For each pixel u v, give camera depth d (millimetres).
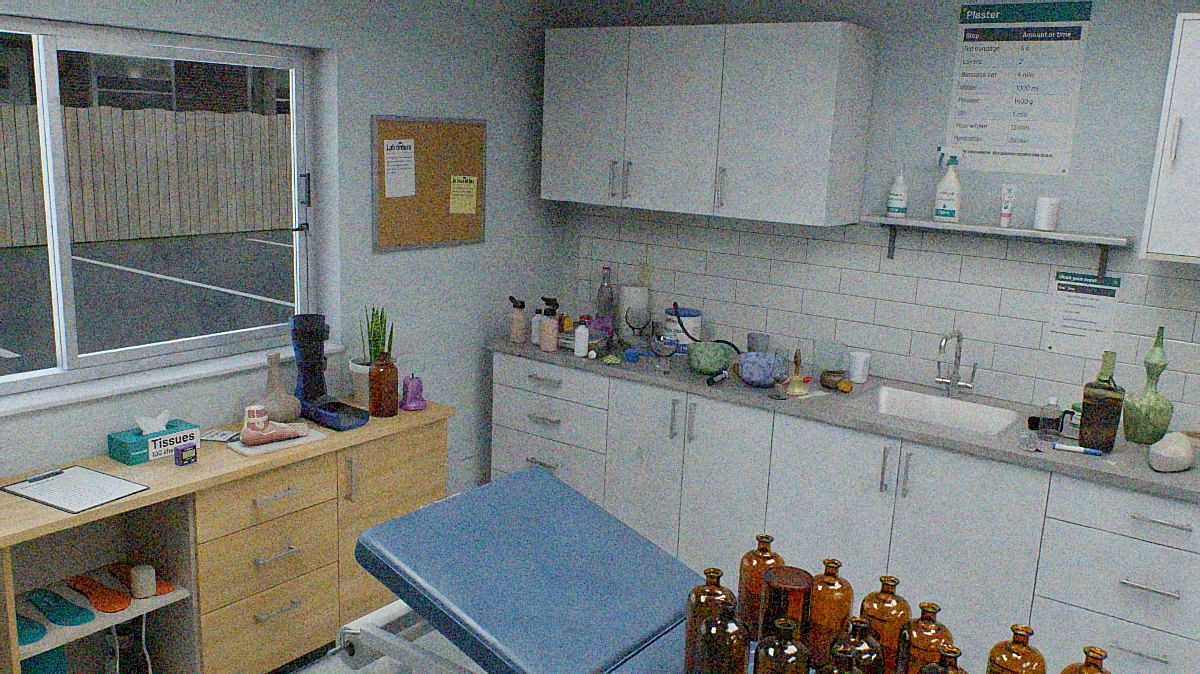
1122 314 3296
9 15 2713
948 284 3616
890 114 3668
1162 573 2792
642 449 3790
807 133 3509
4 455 2752
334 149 3516
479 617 2040
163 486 2727
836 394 3540
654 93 3850
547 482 2597
